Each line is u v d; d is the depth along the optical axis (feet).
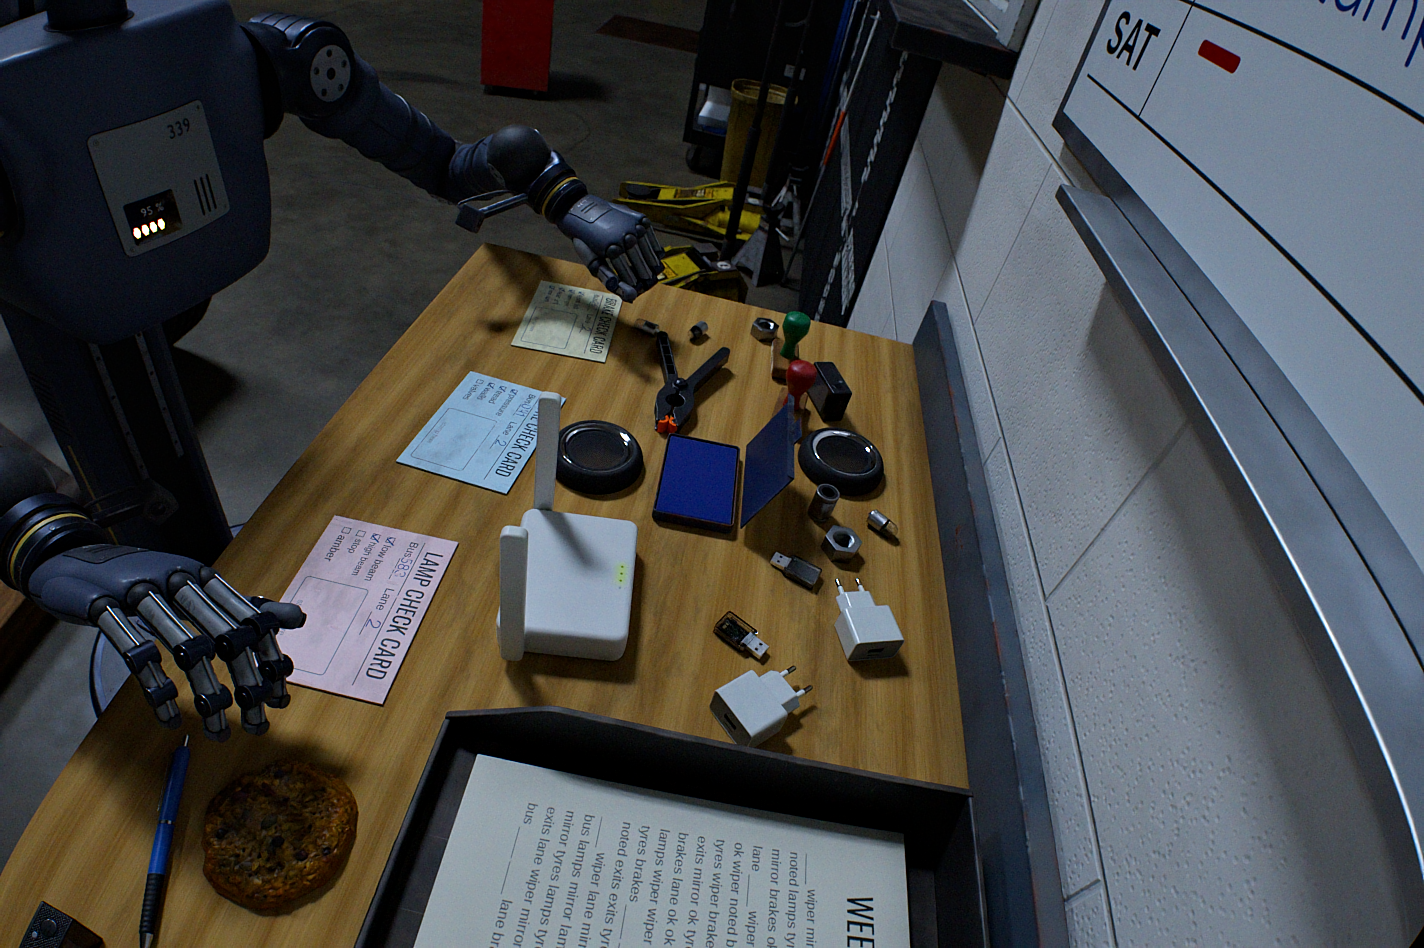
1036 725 1.654
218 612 1.247
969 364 2.710
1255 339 1.143
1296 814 0.896
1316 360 0.996
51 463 4.627
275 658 1.307
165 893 1.211
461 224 2.582
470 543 1.965
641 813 1.462
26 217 1.705
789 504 2.311
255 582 1.745
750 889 1.388
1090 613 1.556
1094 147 1.906
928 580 2.180
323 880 1.286
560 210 2.690
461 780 1.490
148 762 1.378
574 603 1.764
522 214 9.997
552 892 1.318
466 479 2.122
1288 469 0.964
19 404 5.788
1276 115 1.170
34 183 1.675
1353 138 0.974
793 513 2.284
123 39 1.764
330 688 1.582
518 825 1.397
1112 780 1.326
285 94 2.329
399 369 2.443
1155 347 1.210
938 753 1.757
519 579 1.496
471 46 15.728
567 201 2.683
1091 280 1.901
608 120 13.474
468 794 1.422
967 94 3.600
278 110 2.346
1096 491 1.652
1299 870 0.858
